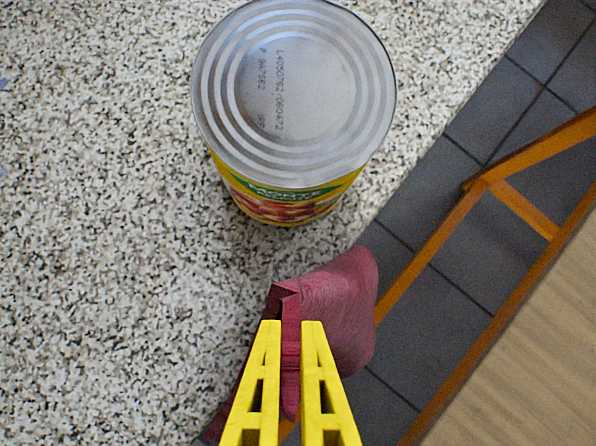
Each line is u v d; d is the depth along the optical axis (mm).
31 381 241
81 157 260
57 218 255
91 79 267
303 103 166
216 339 250
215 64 167
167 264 255
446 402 444
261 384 85
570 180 1250
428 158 1235
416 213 1211
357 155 165
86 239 254
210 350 249
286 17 171
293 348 96
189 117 267
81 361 244
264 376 84
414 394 1143
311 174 163
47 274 250
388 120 168
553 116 1275
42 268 250
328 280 151
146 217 258
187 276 254
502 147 1252
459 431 431
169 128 266
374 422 1128
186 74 271
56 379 242
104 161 261
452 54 283
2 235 251
